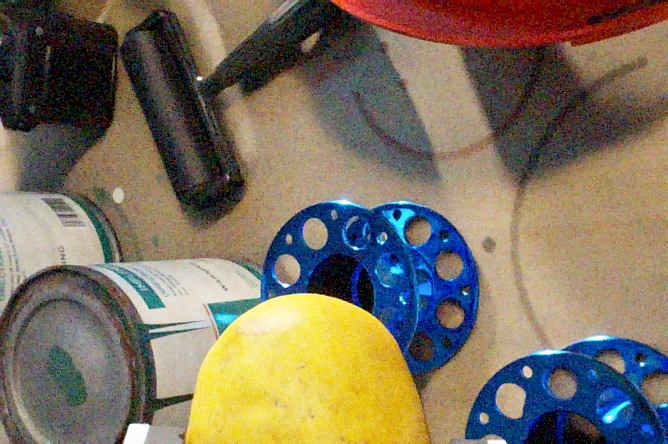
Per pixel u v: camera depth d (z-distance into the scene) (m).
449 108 0.520
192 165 0.582
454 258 0.520
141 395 0.475
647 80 0.465
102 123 0.650
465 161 0.516
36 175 0.694
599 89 0.477
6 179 0.711
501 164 0.505
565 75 0.486
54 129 0.684
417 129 0.531
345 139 0.556
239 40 0.596
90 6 0.664
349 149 0.554
